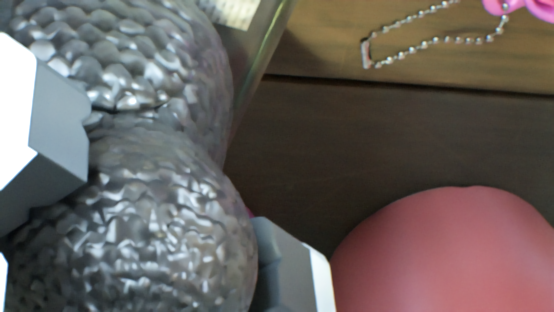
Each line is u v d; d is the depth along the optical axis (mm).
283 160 283
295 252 148
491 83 269
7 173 105
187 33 152
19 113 112
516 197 294
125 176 122
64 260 120
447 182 293
